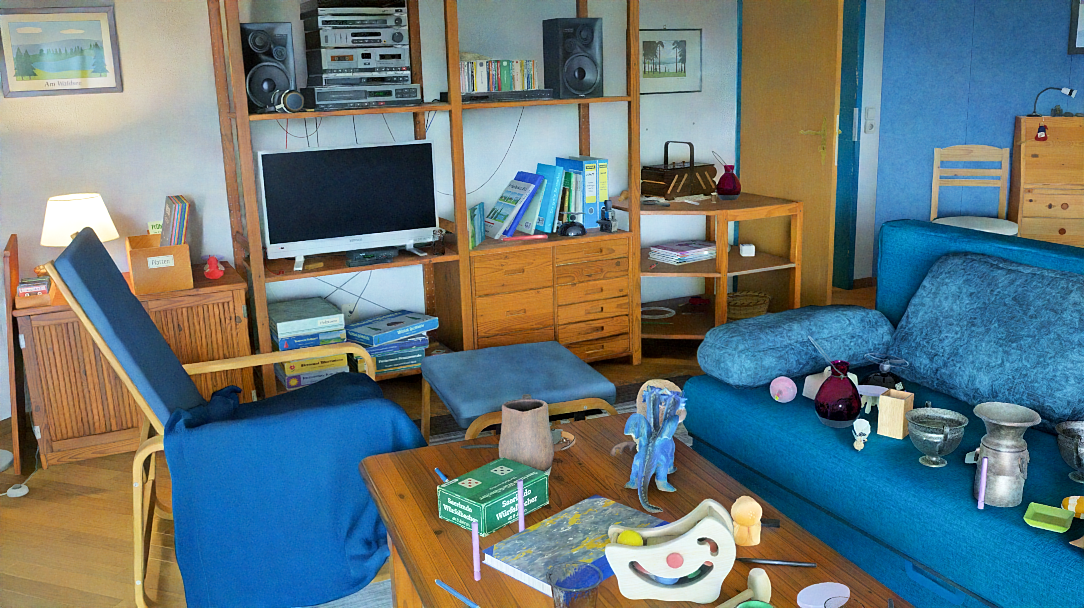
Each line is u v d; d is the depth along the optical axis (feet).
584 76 13.666
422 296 14.981
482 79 12.855
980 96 17.718
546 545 6.036
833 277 19.249
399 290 14.791
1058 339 7.739
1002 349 8.070
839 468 7.558
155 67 12.600
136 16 12.368
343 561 8.219
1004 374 7.999
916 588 7.156
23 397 12.187
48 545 9.442
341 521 8.260
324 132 13.775
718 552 5.381
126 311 8.480
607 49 15.506
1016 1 17.132
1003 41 17.363
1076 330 7.690
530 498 6.647
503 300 13.423
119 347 7.603
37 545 9.447
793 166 15.403
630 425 6.937
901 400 7.687
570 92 13.587
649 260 15.295
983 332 8.342
